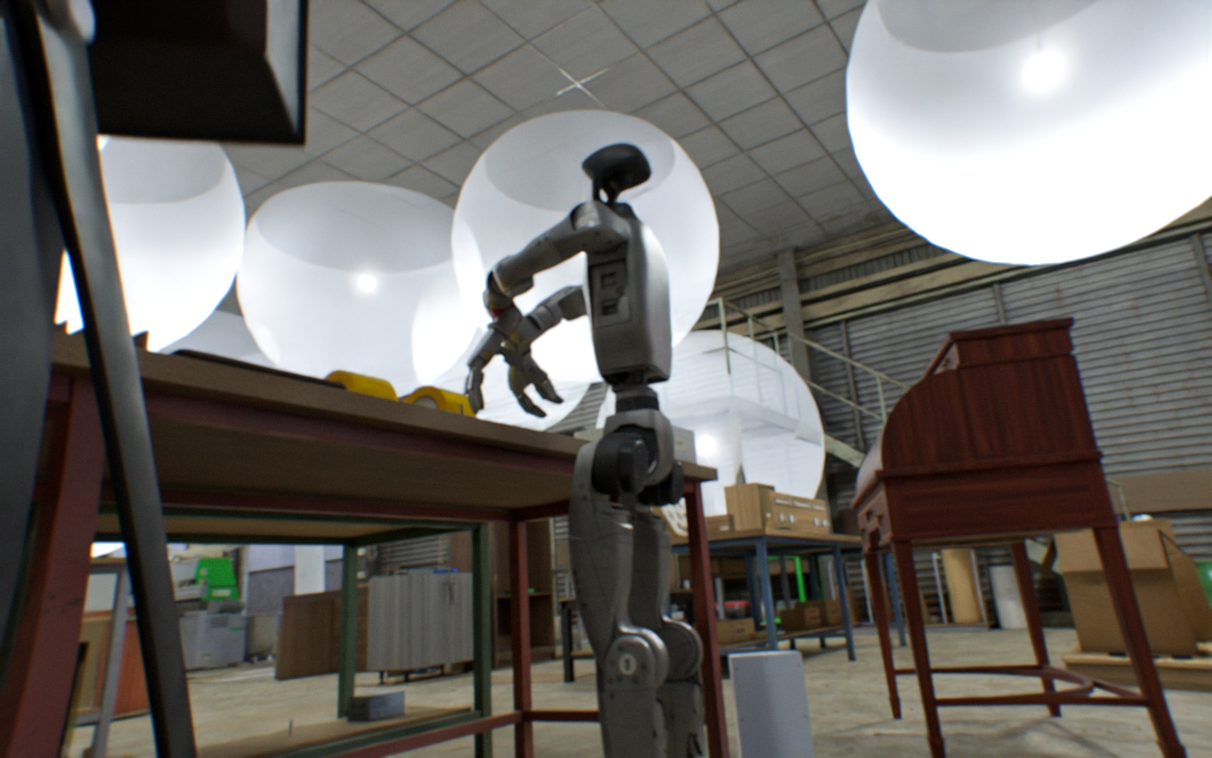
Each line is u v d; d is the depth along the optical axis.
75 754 3.978
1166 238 7.820
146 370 0.987
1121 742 2.388
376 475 1.758
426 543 12.662
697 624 2.121
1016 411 2.255
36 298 0.281
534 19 5.607
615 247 1.476
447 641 6.279
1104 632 3.856
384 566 12.951
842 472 9.138
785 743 2.044
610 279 1.487
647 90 6.454
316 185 7.456
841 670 4.690
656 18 5.678
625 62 6.108
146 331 1.032
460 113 6.581
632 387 1.484
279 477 1.693
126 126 0.469
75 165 0.297
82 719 3.384
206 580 11.891
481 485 2.011
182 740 0.337
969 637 6.771
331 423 1.247
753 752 2.043
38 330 0.282
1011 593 7.548
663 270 1.569
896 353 9.064
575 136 7.002
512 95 6.397
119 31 0.407
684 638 1.452
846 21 5.861
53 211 0.294
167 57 0.416
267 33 0.421
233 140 0.481
